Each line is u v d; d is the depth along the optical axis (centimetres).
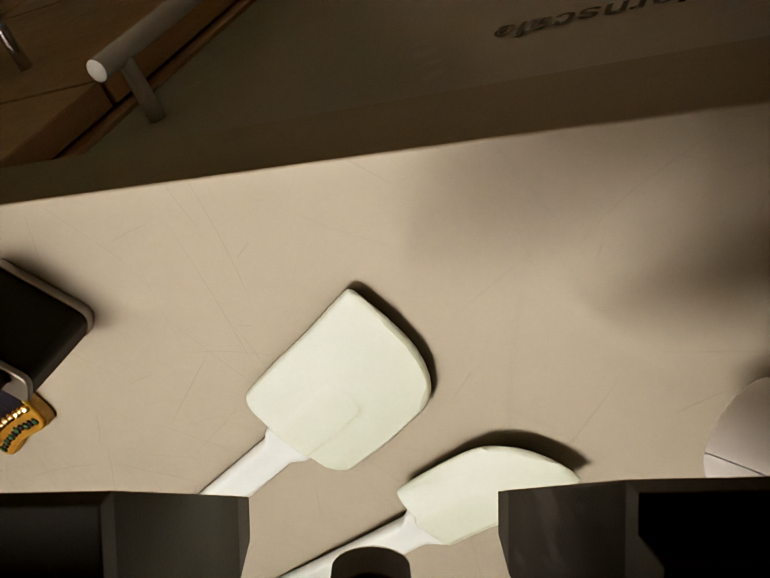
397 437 30.9
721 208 19.6
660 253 21.1
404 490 31.6
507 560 18.2
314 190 24.3
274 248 26.6
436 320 25.9
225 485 37.1
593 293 22.8
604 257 21.9
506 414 27.6
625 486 12.2
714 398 23.6
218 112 41.3
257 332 30.0
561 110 20.6
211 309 30.1
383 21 42.9
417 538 33.3
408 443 30.9
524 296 23.9
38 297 32.7
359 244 25.0
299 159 24.1
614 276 22.1
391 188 23.1
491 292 24.2
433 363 27.3
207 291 29.5
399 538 33.9
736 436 20.7
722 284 21.0
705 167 19.1
